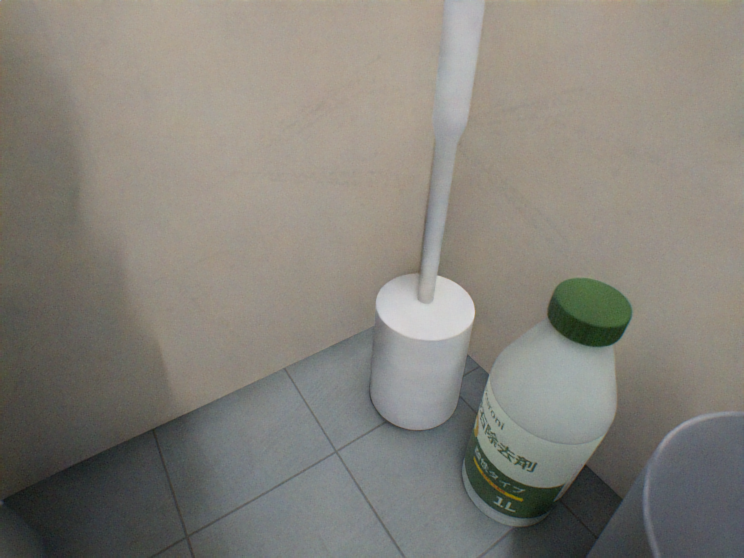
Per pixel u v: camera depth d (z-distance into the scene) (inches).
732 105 9.15
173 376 16.71
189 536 14.45
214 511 15.13
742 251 9.85
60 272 12.22
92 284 12.95
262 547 14.26
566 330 10.22
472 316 15.33
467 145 16.18
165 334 15.44
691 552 11.63
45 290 12.25
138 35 10.23
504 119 14.35
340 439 17.41
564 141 12.78
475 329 19.71
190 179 12.91
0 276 11.40
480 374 20.05
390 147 16.51
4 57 9.27
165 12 10.28
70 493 15.49
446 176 12.27
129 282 13.60
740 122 9.14
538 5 11.92
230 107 12.42
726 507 10.38
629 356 13.38
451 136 11.44
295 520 14.97
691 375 11.84
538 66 12.62
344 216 17.11
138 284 13.81
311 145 14.56
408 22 14.06
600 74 11.17
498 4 12.98
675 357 12.08
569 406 10.86
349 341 21.51
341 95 14.17
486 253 17.33
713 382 11.40
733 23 8.85
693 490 10.31
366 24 13.31
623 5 10.16
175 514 15.00
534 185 14.25
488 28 13.60
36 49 9.42
